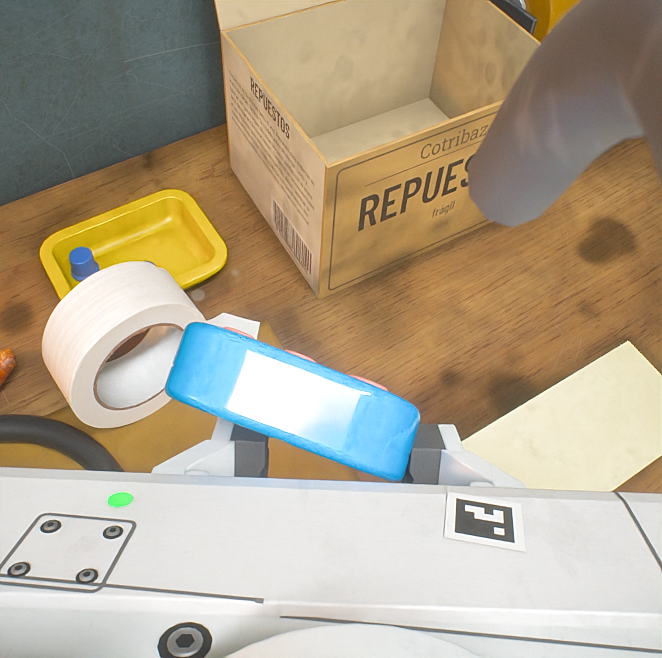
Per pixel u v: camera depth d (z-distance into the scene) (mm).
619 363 486
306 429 159
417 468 177
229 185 569
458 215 529
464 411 455
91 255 487
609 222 575
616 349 493
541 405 460
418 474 178
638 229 572
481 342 490
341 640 82
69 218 534
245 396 159
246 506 130
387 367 471
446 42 606
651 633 109
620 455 441
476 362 479
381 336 487
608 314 514
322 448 159
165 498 131
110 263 506
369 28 562
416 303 507
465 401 459
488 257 541
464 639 106
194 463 160
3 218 529
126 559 114
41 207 539
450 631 107
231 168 581
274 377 160
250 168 538
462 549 122
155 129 584
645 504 139
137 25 514
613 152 632
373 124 627
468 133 465
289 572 114
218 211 550
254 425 158
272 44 521
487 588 113
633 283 535
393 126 627
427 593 111
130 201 550
